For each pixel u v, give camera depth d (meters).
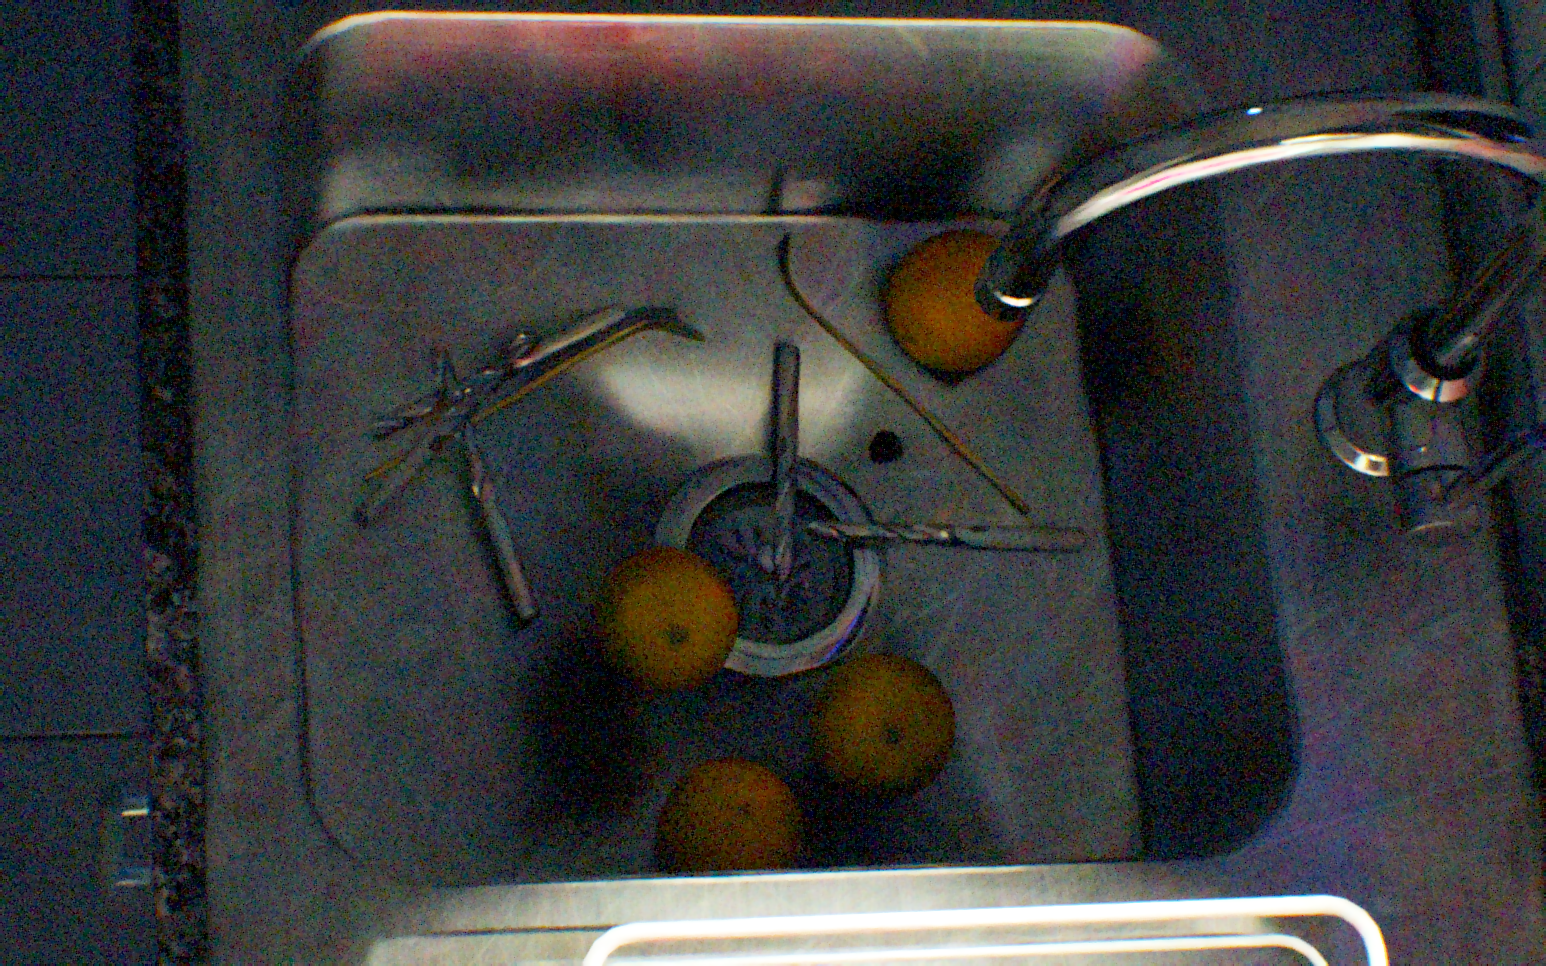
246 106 1.468
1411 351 1.499
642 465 1.634
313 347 1.623
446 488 1.612
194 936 1.348
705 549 1.646
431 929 1.364
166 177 1.453
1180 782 1.580
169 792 1.365
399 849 1.550
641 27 1.522
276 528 1.408
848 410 1.664
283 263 1.451
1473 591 1.500
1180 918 1.299
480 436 1.624
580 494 1.623
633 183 1.648
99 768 2.280
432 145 1.598
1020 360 1.690
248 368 1.429
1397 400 1.455
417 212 1.651
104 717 2.292
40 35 2.449
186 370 1.426
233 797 1.366
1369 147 1.227
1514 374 1.516
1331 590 1.488
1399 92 1.228
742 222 1.686
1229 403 1.531
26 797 2.265
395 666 1.578
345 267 1.640
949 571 1.646
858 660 1.569
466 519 1.608
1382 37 1.587
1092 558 1.662
